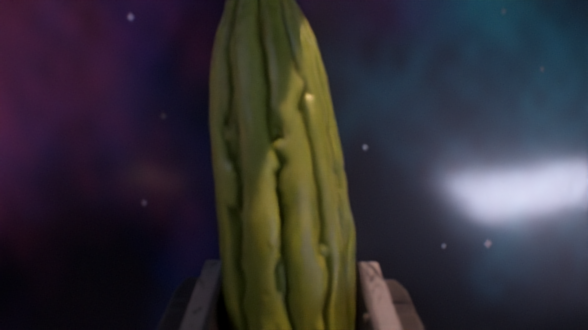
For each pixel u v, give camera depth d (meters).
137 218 0.123
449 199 0.135
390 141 0.129
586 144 0.138
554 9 0.130
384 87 0.126
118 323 0.127
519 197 0.138
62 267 0.122
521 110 0.133
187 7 0.116
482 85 0.130
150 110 0.119
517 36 0.129
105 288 0.125
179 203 0.124
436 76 0.128
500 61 0.130
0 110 0.114
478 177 0.135
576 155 0.138
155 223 0.124
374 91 0.126
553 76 0.133
